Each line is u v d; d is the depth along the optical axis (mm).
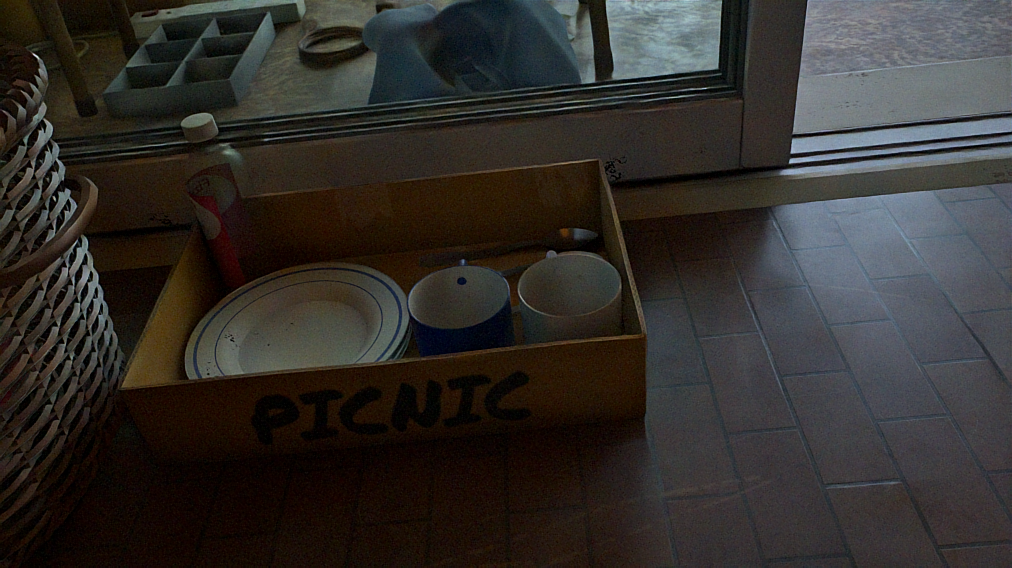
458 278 705
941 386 670
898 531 572
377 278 802
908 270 788
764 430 653
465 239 884
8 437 579
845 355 709
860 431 643
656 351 736
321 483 656
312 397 643
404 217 864
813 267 806
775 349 723
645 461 641
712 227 875
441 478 648
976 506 581
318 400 645
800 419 658
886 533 571
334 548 607
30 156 583
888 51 1164
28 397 763
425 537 606
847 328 734
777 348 723
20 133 554
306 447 677
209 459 683
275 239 874
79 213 567
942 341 710
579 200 860
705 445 647
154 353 695
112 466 693
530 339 672
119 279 910
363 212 858
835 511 589
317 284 810
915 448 625
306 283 812
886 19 1251
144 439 714
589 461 646
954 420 642
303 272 824
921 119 984
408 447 676
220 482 667
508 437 674
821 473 616
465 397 649
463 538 603
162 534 632
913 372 685
